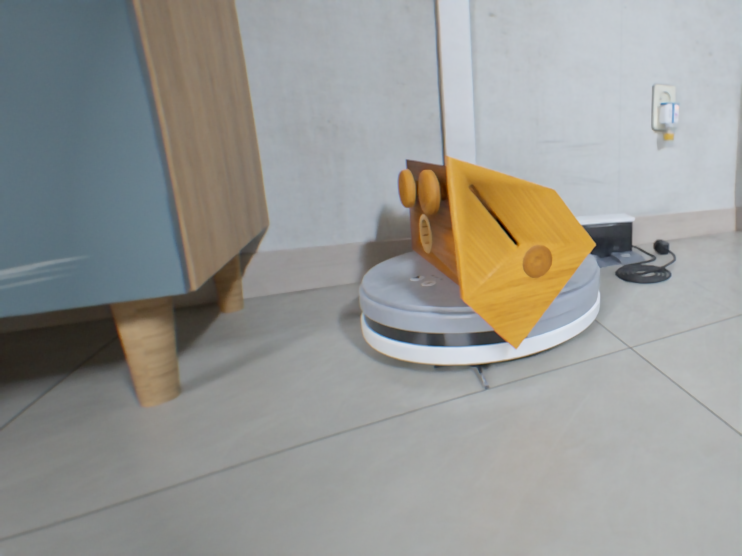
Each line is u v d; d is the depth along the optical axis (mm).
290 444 391
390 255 838
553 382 495
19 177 344
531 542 298
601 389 483
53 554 297
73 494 344
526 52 930
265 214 706
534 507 326
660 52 1120
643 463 373
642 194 1164
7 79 334
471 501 331
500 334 464
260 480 352
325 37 739
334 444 390
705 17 1183
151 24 389
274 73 711
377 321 506
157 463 372
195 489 345
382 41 784
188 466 368
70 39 346
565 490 343
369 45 774
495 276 450
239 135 606
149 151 375
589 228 995
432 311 482
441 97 853
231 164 558
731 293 802
